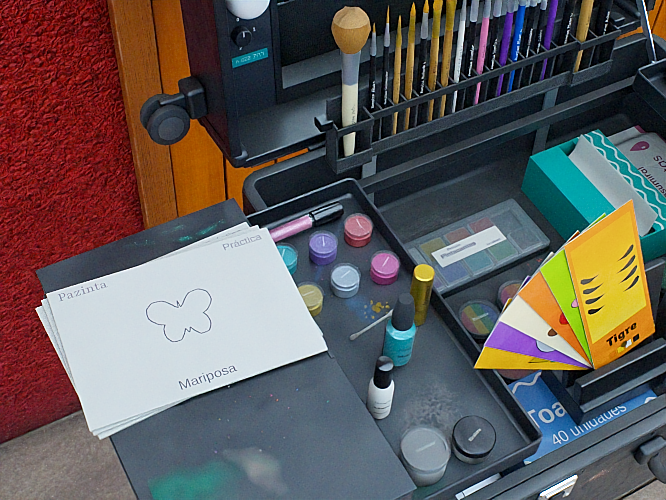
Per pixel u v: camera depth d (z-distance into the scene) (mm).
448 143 1226
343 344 959
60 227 1565
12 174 1438
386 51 1042
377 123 1103
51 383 1846
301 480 808
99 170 1519
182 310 896
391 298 995
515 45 1132
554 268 875
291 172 1116
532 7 1106
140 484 800
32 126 1394
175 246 950
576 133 1351
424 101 1106
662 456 1017
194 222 970
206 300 904
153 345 872
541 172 1227
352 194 1074
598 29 1183
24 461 1883
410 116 1131
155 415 838
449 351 959
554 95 1255
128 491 1855
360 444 830
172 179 1582
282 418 842
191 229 964
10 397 1814
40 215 1524
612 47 1205
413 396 927
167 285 913
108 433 824
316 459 820
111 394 840
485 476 872
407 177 1120
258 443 826
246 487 802
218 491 799
